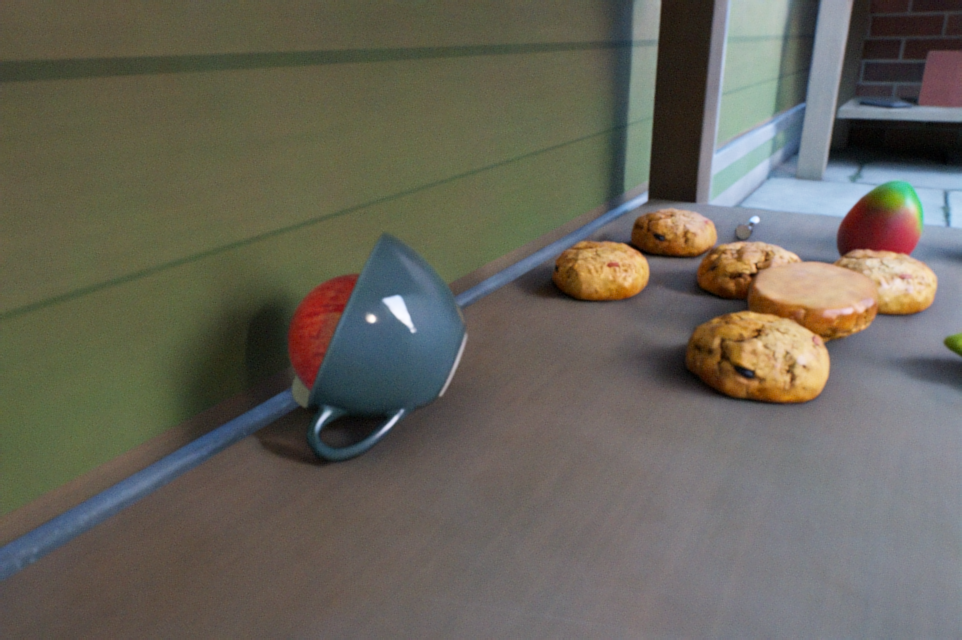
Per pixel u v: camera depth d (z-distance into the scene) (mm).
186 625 277
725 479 362
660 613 279
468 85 656
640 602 284
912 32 2411
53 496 381
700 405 434
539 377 474
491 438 403
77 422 385
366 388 376
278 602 288
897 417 417
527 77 751
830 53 1907
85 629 276
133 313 402
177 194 414
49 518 381
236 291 464
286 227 492
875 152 2491
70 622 280
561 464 377
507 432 408
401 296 375
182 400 442
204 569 306
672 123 939
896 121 2519
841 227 660
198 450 453
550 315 579
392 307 371
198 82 412
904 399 437
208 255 439
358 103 533
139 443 421
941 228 811
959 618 274
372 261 375
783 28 1949
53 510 382
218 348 459
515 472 371
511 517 336
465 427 415
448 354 394
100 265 380
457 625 275
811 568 300
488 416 426
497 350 516
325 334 381
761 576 297
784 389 426
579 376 474
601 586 293
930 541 315
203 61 413
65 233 362
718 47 914
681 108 926
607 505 343
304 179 499
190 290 433
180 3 394
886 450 384
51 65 342
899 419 414
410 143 596
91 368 386
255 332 484
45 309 360
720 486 356
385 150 570
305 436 408
